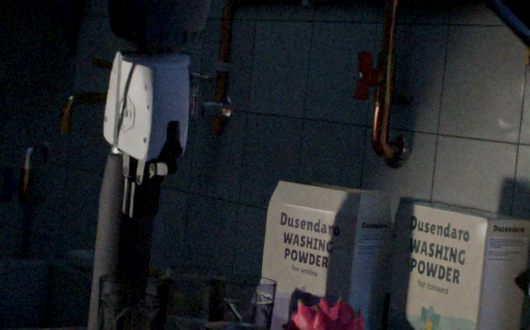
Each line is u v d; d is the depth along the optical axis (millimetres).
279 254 1822
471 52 1802
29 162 2739
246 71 2212
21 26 2877
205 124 2301
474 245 1574
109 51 2573
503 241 1573
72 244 2655
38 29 2813
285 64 2129
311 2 2061
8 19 2929
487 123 1773
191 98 2209
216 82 2247
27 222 2814
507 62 1750
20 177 2740
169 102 1366
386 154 1888
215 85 2251
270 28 2165
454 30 1830
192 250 2316
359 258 1730
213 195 2272
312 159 2064
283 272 1815
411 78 1894
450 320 1602
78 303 2442
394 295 1698
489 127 1770
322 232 1764
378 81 1870
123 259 1670
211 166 2281
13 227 2865
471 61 1802
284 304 1812
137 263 1678
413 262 1668
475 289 1568
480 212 1640
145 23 1338
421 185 1868
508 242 1577
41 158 2765
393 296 1700
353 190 1813
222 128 2260
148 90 1361
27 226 2813
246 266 2188
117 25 1368
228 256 2230
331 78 2036
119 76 1387
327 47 2047
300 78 2097
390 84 1875
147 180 1411
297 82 2102
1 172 2923
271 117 2152
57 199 2713
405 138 1897
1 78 2943
